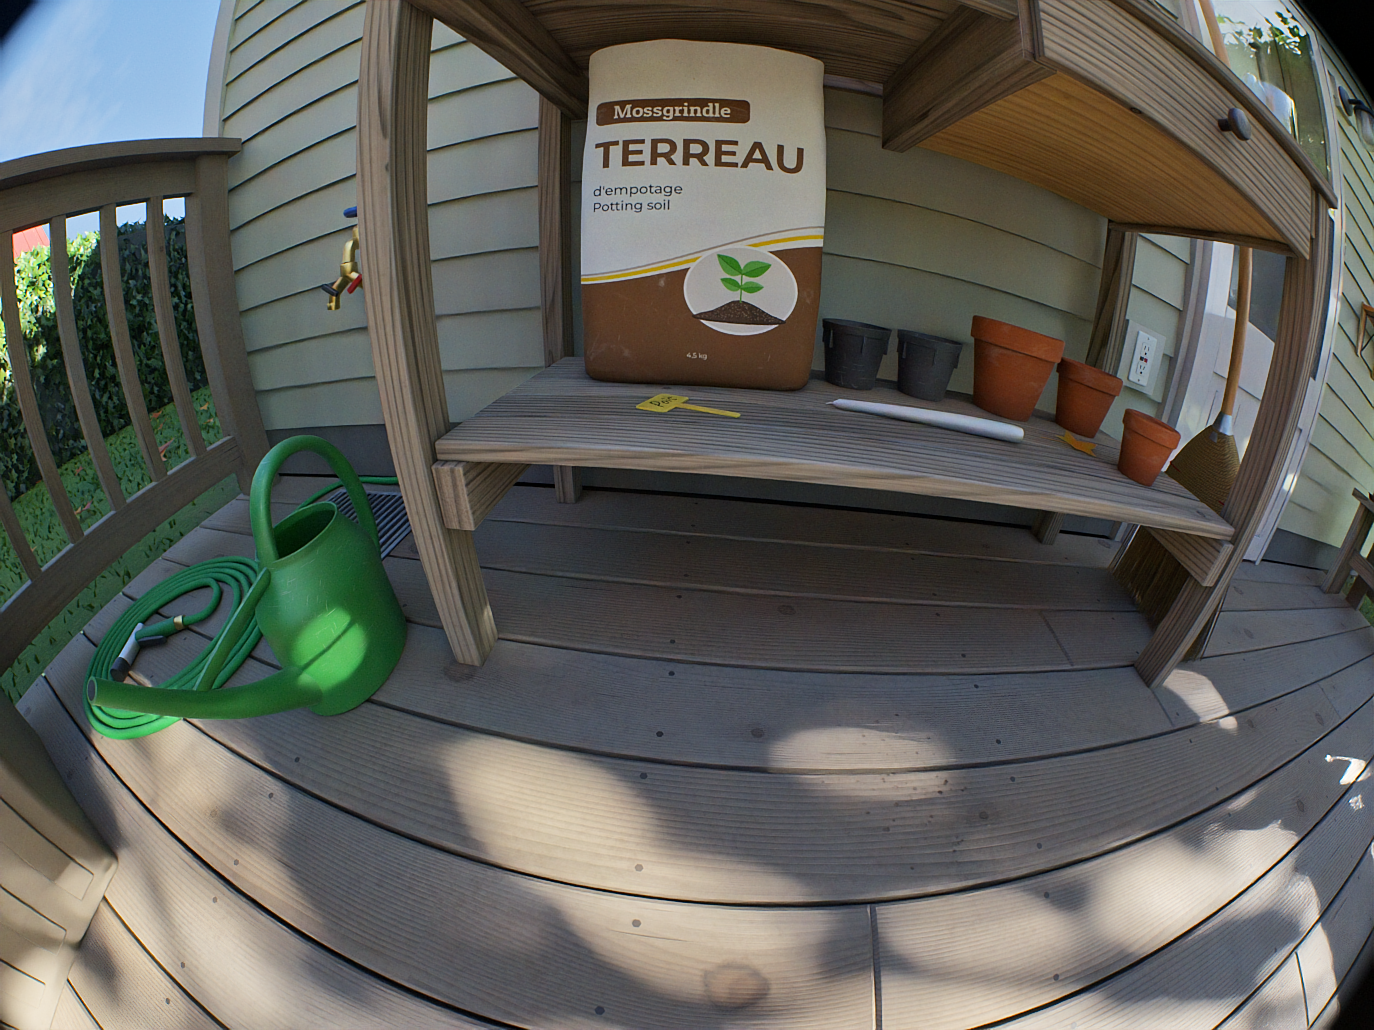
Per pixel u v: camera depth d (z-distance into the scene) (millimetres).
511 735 465
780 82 345
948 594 670
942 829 352
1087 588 670
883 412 485
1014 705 472
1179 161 158
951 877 306
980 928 255
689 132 390
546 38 338
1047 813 337
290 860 284
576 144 604
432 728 454
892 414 483
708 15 311
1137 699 437
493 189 648
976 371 575
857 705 498
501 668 540
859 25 283
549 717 483
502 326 798
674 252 468
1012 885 282
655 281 488
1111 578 694
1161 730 381
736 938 285
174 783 299
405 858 321
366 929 252
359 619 453
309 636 392
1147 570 585
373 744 423
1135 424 373
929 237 613
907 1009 208
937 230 604
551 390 540
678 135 392
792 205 427
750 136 385
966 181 542
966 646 570
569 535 801
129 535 548
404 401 358
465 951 258
